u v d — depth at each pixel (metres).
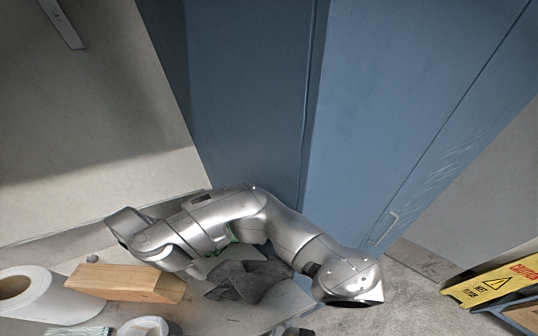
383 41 0.137
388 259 1.607
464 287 1.295
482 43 0.176
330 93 0.150
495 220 0.953
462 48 0.171
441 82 0.191
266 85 0.173
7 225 0.357
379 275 0.162
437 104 0.214
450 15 0.143
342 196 0.279
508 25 0.173
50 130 0.287
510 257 1.202
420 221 1.210
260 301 0.407
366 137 0.205
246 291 0.356
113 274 0.333
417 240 1.319
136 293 0.339
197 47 0.205
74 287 0.326
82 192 0.369
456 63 0.181
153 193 0.433
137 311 0.395
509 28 0.177
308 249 0.172
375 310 1.371
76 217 0.400
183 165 0.414
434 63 0.170
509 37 0.185
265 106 0.190
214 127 0.287
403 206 0.430
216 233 0.189
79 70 0.255
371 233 0.483
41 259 0.428
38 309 0.305
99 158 0.339
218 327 0.378
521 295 1.274
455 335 1.279
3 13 0.204
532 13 0.175
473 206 0.973
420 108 0.207
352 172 0.244
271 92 0.174
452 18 0.146
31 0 0.206
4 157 0.287
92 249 0.466
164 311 0.395
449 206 1.044
